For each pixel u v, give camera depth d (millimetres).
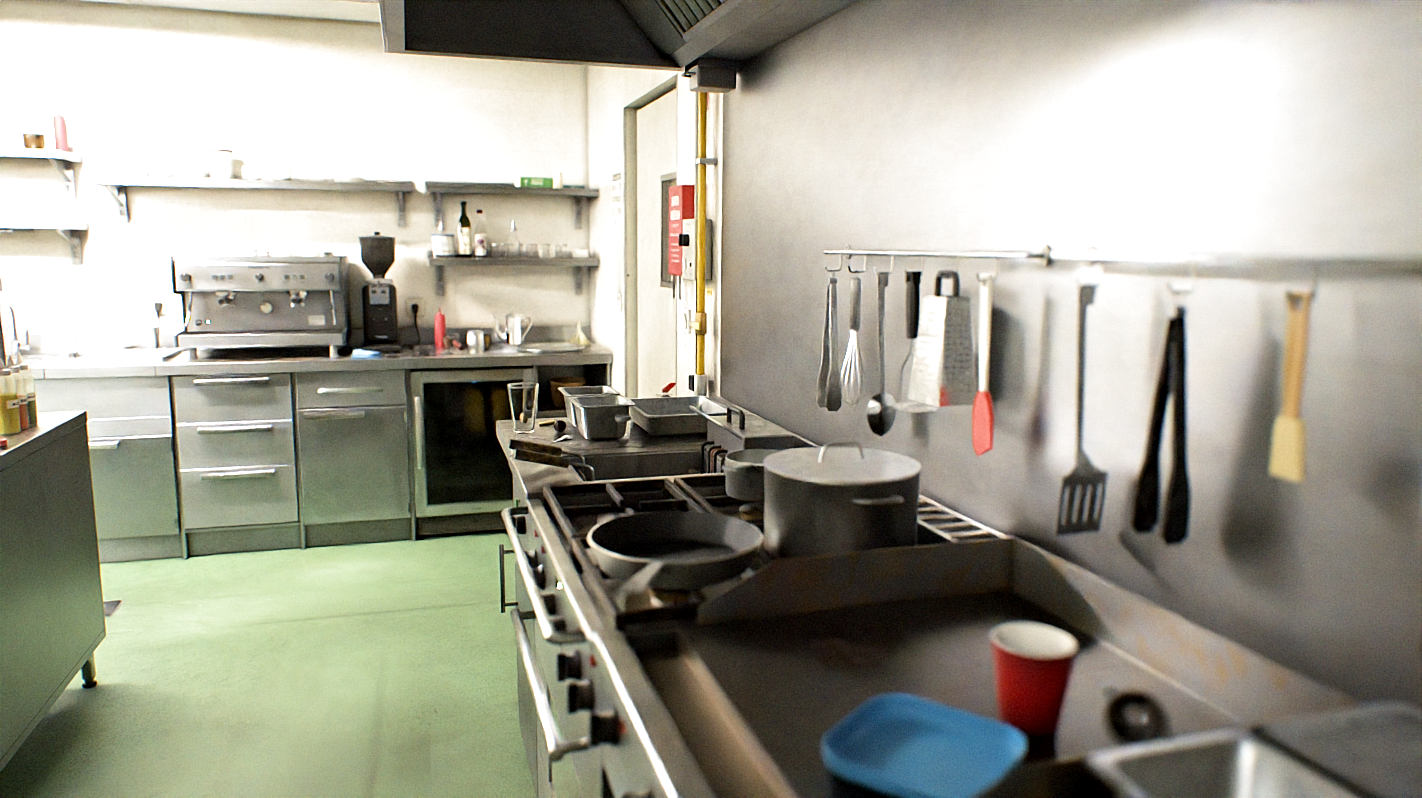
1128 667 1241
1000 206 1626
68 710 2980
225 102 4724
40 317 4629
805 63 2388
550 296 5330
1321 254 1058
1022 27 1550
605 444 2607
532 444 2347
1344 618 1048
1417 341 960
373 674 3247
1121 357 1362
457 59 5008
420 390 4588
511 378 4707
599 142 4955
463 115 5057
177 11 4606
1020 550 1506
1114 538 1390
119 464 4259
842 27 2181
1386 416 994
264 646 3465
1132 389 1344
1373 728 890
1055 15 1471
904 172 1935
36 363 4309
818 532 1544
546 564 1901
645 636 1351
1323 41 1046
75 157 4475
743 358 2918
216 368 4297
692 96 3336
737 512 2135
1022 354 1583
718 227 3112
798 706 1128
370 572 4255
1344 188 1029
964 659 1261
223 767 2664
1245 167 1149
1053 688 1049
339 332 4535
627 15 2882
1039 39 1510
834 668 1231
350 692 3115
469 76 5037
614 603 1407
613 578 1554
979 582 1515
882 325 1922
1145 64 1297
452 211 5112
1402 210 970
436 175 5062
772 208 2640
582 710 1425
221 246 4813
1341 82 1028
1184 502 1185
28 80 4474
